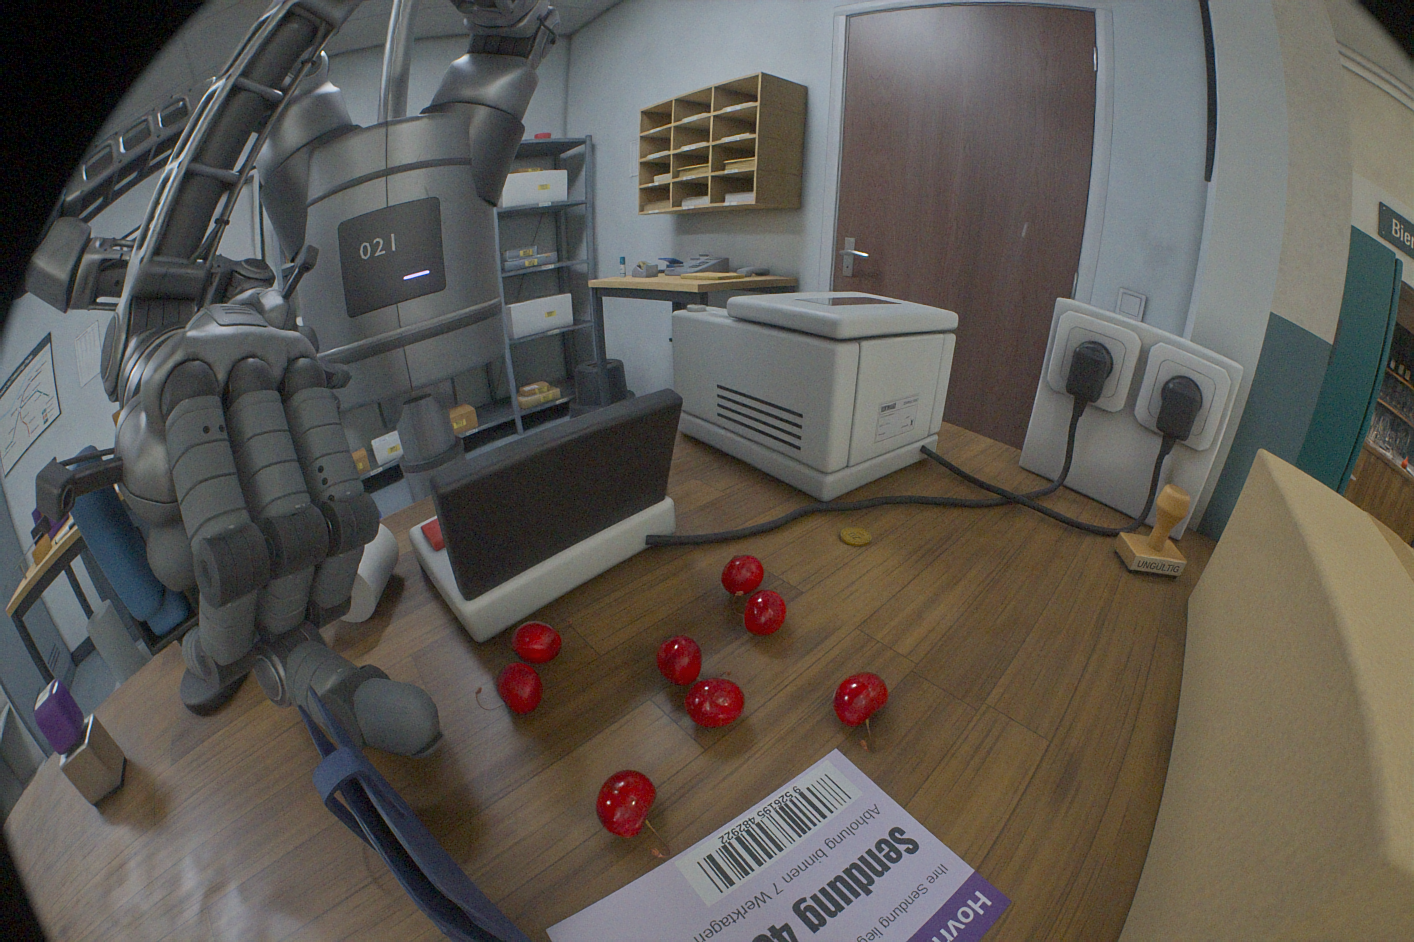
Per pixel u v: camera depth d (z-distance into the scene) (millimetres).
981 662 273
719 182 1540
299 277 285
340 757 104
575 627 281
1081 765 216
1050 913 158
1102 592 330
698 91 1307
